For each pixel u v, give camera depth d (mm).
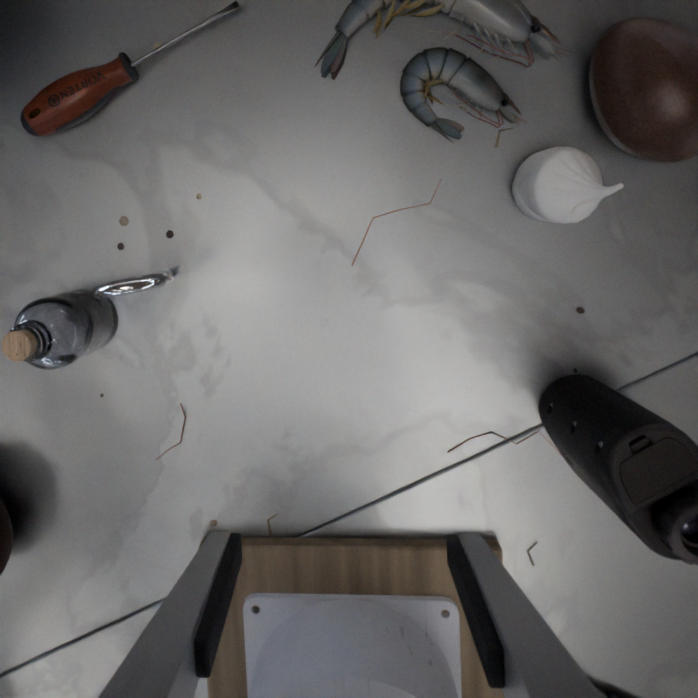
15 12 407
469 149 381
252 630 405
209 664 89
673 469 287
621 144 342
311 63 388
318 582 402
